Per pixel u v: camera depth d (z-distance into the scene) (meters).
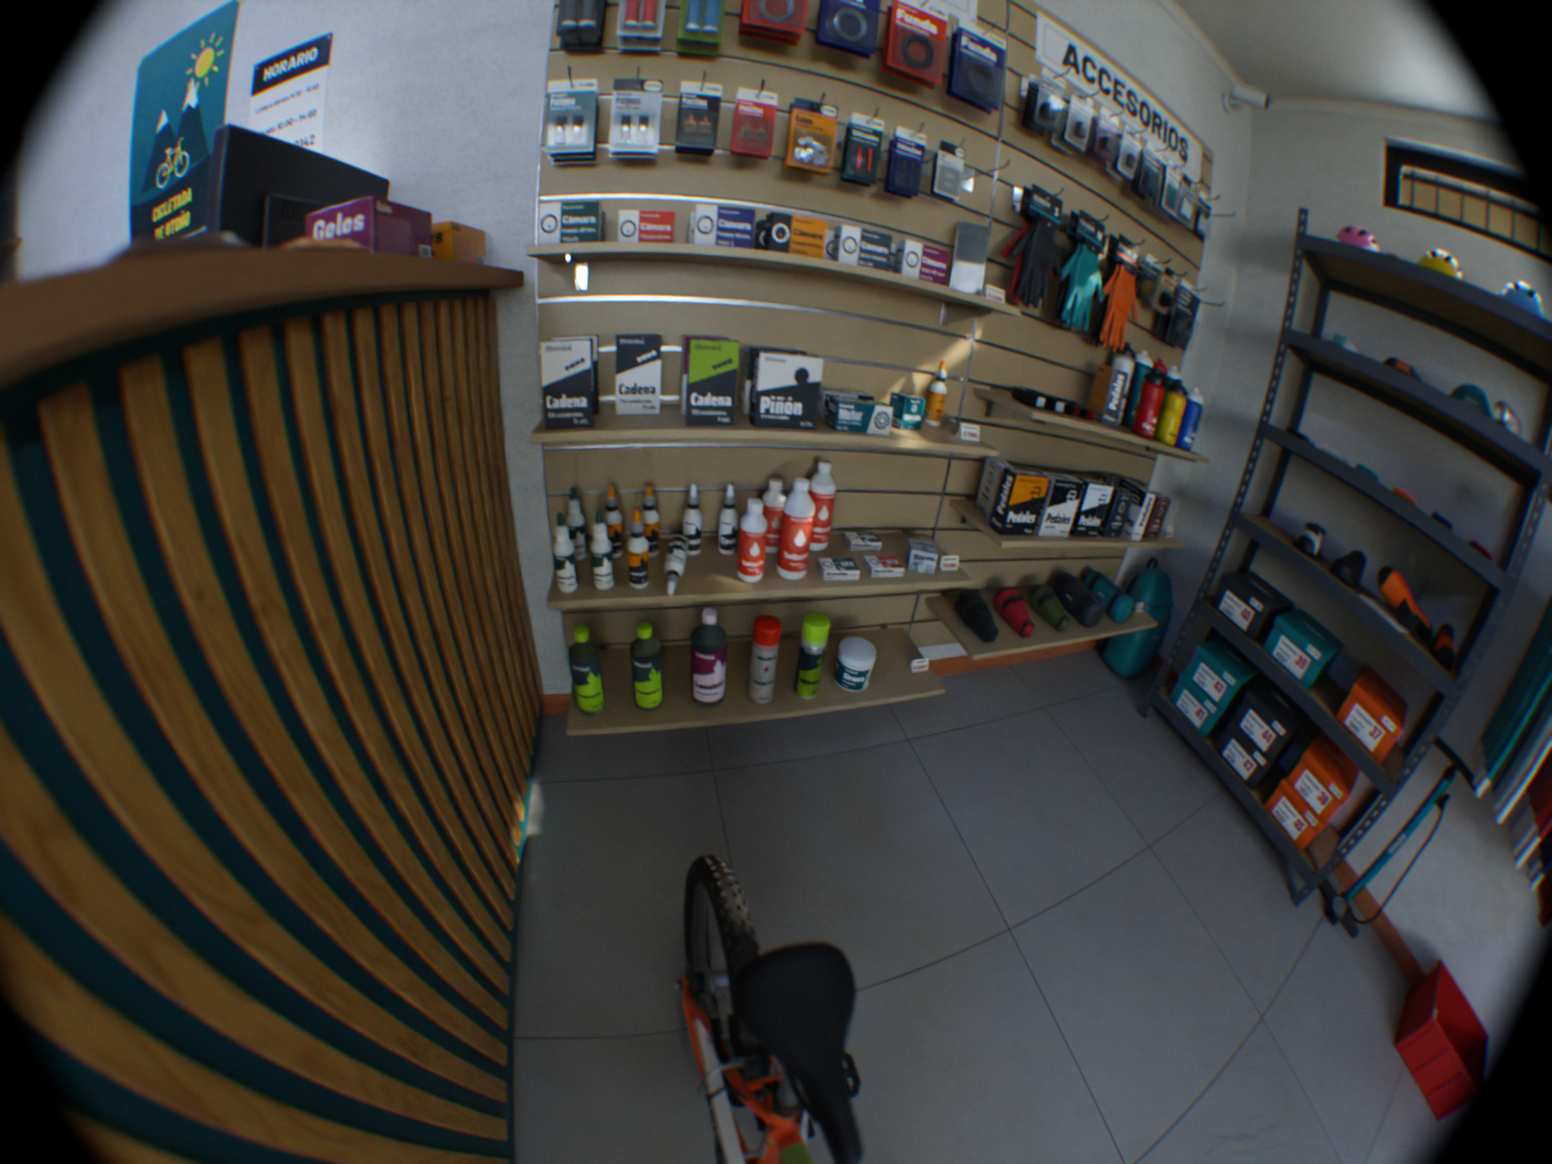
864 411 0.915
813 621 1.103
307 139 0.488
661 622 1.269
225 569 0.211
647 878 0.973
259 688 0.235
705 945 0.782
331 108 0.478
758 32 0.591
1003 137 0.827
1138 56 0.706
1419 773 0.527
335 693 0.354
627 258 0.789
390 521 0.470
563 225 0.641
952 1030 0.715
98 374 0.080
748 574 1.003
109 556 0.100
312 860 0.271
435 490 0.602
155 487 0.134
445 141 0.619
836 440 0.905
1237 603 1.131
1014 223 0.944
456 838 0.578
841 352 1.035
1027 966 0.814
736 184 0.809
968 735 1.426
